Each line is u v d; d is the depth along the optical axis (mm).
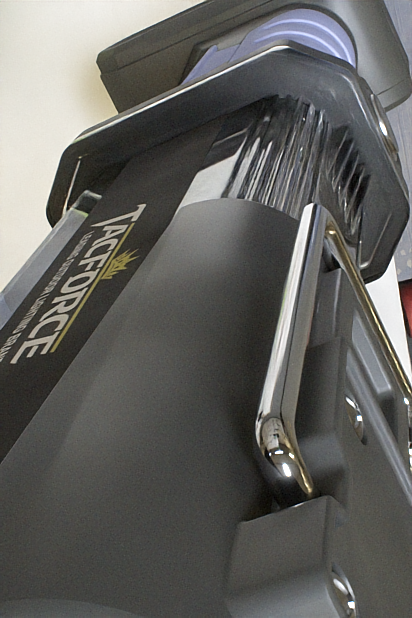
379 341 131
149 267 117
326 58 208
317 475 82
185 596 67
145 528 72
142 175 193
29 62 451
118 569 68
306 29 298
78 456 80
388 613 82
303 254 110
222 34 348
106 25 447
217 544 73
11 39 446
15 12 442
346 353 96
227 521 76
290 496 78
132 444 81
